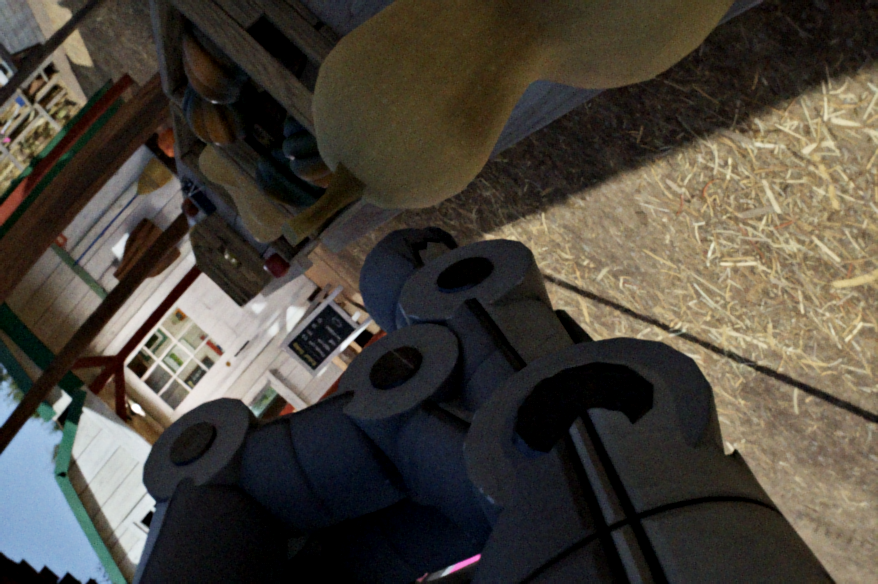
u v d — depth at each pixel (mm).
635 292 2606
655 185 1981
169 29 922
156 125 1991
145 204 7043
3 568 4369
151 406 7009
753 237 1832
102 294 6867
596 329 3163
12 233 1815
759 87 1400
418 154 278
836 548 3142
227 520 81
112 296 4147
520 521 52
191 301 7175
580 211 2417
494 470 63
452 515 74
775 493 3171
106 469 5639
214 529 79
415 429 79
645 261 2371
